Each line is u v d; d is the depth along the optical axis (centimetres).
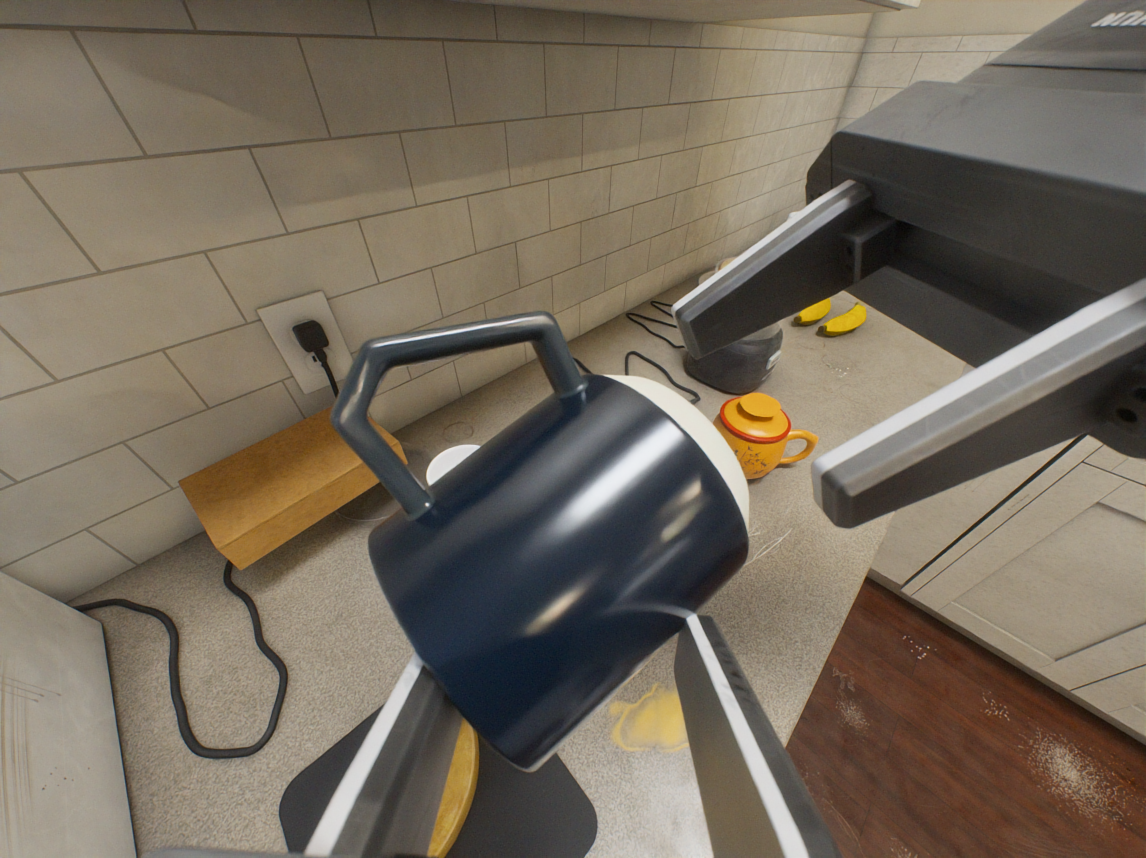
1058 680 108.8
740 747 6.9
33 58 27.5
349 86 39.9
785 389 71.9
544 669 8.2
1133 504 82.3
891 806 99.0
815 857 5.4
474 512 9.1
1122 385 7.1
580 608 8.5
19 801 24.5
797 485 55.6
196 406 43.5
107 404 38.4
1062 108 8.1
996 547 103.7
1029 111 8.4
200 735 35.1
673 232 92.6
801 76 99.9
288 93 37.1
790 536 49.7
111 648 40.3
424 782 6.9
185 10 31.0
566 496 9.1
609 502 9.1
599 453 9.6
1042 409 7.1
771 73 90.2
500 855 29.6
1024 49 9.9
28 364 33.8
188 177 35.2
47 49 27.7
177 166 34.4
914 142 9.5
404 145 45.8
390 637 41.0
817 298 13.2
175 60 31.8
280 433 45.5
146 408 40.6
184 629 41.6
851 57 114.3
